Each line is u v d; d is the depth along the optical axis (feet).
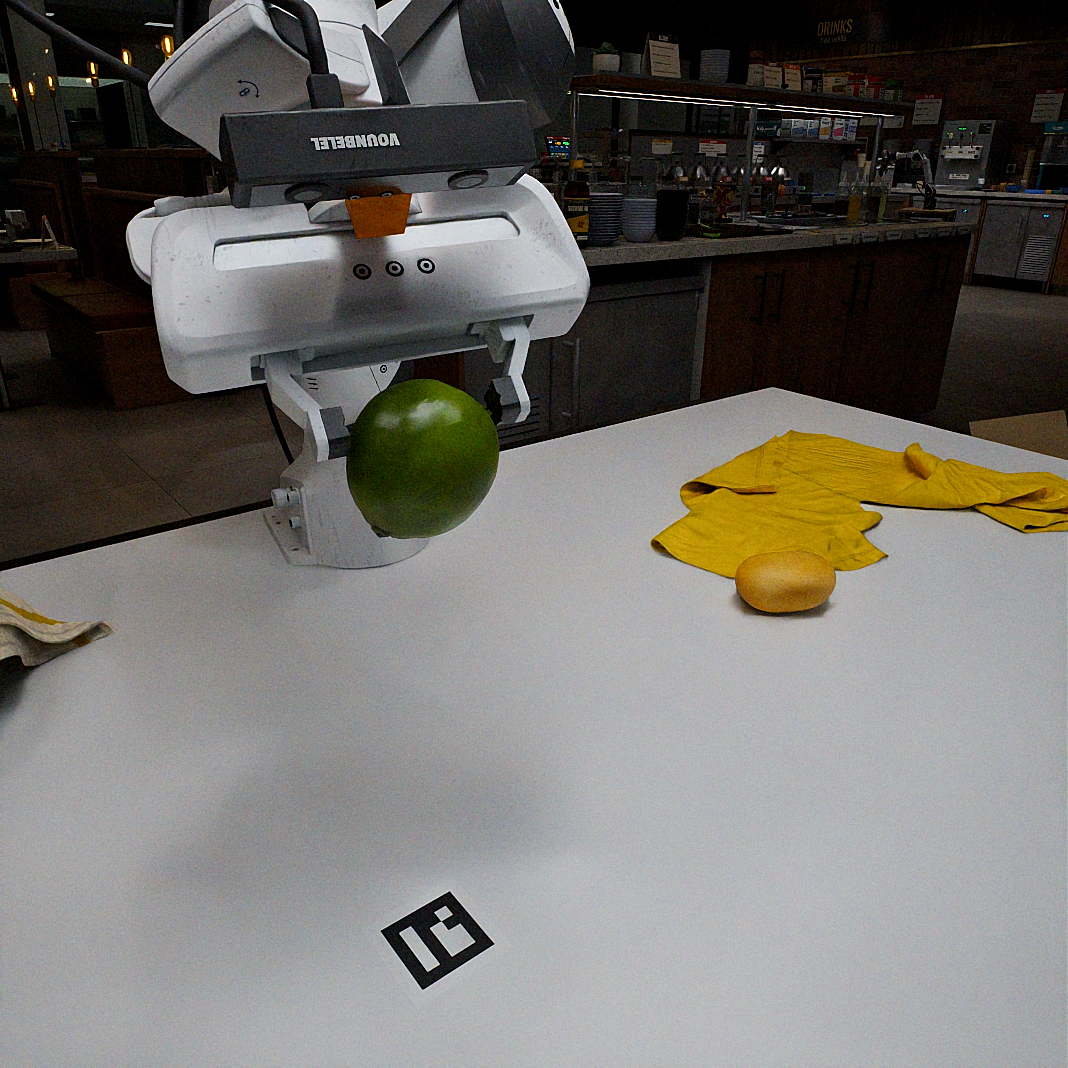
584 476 3.780
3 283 19.071
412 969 1.468
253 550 3.030
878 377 10.945
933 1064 1.319
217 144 1.211
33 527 8.835
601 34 33.053
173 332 1.108
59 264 18.781
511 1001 1.415
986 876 1.674
